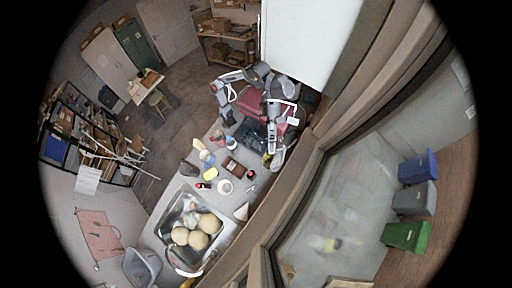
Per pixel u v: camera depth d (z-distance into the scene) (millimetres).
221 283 344
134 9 1034
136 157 1756
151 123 2019
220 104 719
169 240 641
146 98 2294
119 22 863
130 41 1416
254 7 1388
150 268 363
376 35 152
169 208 703
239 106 705
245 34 1590
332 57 279
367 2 97
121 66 1588
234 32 1551
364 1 99
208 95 2210
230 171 813
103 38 748
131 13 1052
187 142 1867
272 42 348
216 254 580
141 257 382
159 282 431
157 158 1762
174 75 2524
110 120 1817
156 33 1739
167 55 2426
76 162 551
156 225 642
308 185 429
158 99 1676
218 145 881
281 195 510
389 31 107
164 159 1759
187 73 2510
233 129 925
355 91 294
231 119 879
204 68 2541
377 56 173
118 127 2022
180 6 1614
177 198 734
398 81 124
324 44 261
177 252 586
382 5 78
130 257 386
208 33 1687
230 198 752
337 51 254
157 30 1701
